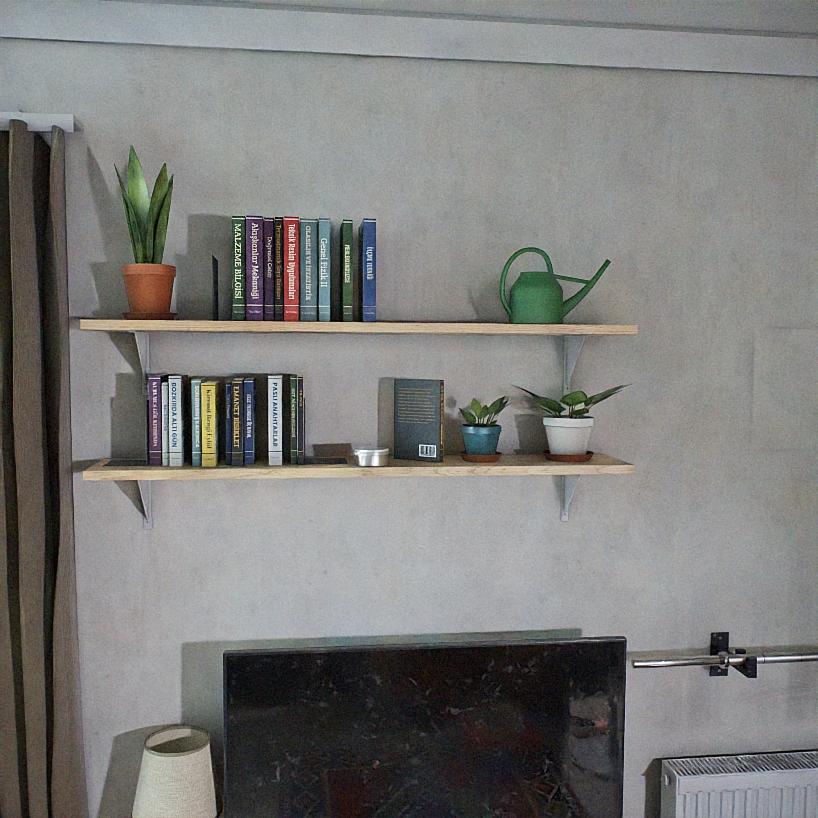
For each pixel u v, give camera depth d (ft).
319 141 6.944
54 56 6.656
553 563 7.413
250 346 6.980
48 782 6.510
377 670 6.650
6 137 6.343
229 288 6.930
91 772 7.039
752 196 7.425
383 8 6.641
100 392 6.857
